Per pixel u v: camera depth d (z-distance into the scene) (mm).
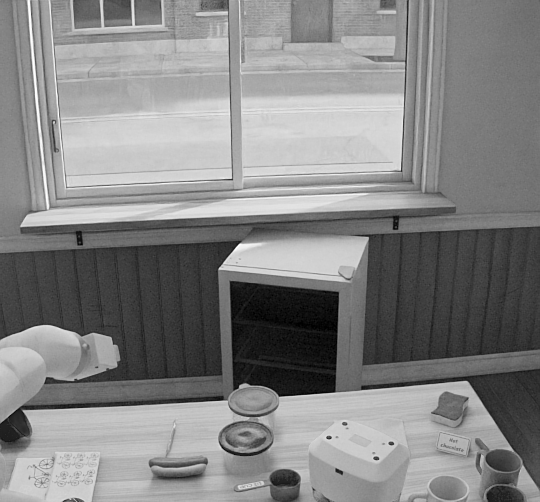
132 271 3079
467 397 1735
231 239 3072
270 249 2756
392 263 3201
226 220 2840
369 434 1386
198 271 3112
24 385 948
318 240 2838
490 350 3436
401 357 3389
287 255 2698
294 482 1480
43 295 3074
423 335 3358
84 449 1603
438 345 3389
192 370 3290
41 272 3034
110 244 3019
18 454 1578
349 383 2700
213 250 3084
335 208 2905
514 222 3190
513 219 3185
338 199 3014
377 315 3291
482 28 2862
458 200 3135
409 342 3363
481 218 3163
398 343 3358
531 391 3317
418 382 3430
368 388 3393
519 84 2967
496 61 2920
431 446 1601
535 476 2735
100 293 3100
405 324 3325
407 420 1700
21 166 2867
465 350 3418
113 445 1619
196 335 3225
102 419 1715
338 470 1340
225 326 2665
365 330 3312
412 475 1508
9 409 913
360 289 2751
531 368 3498
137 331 3186
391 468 1315
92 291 3092
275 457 1579
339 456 1339
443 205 2932
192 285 3133
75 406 3262
